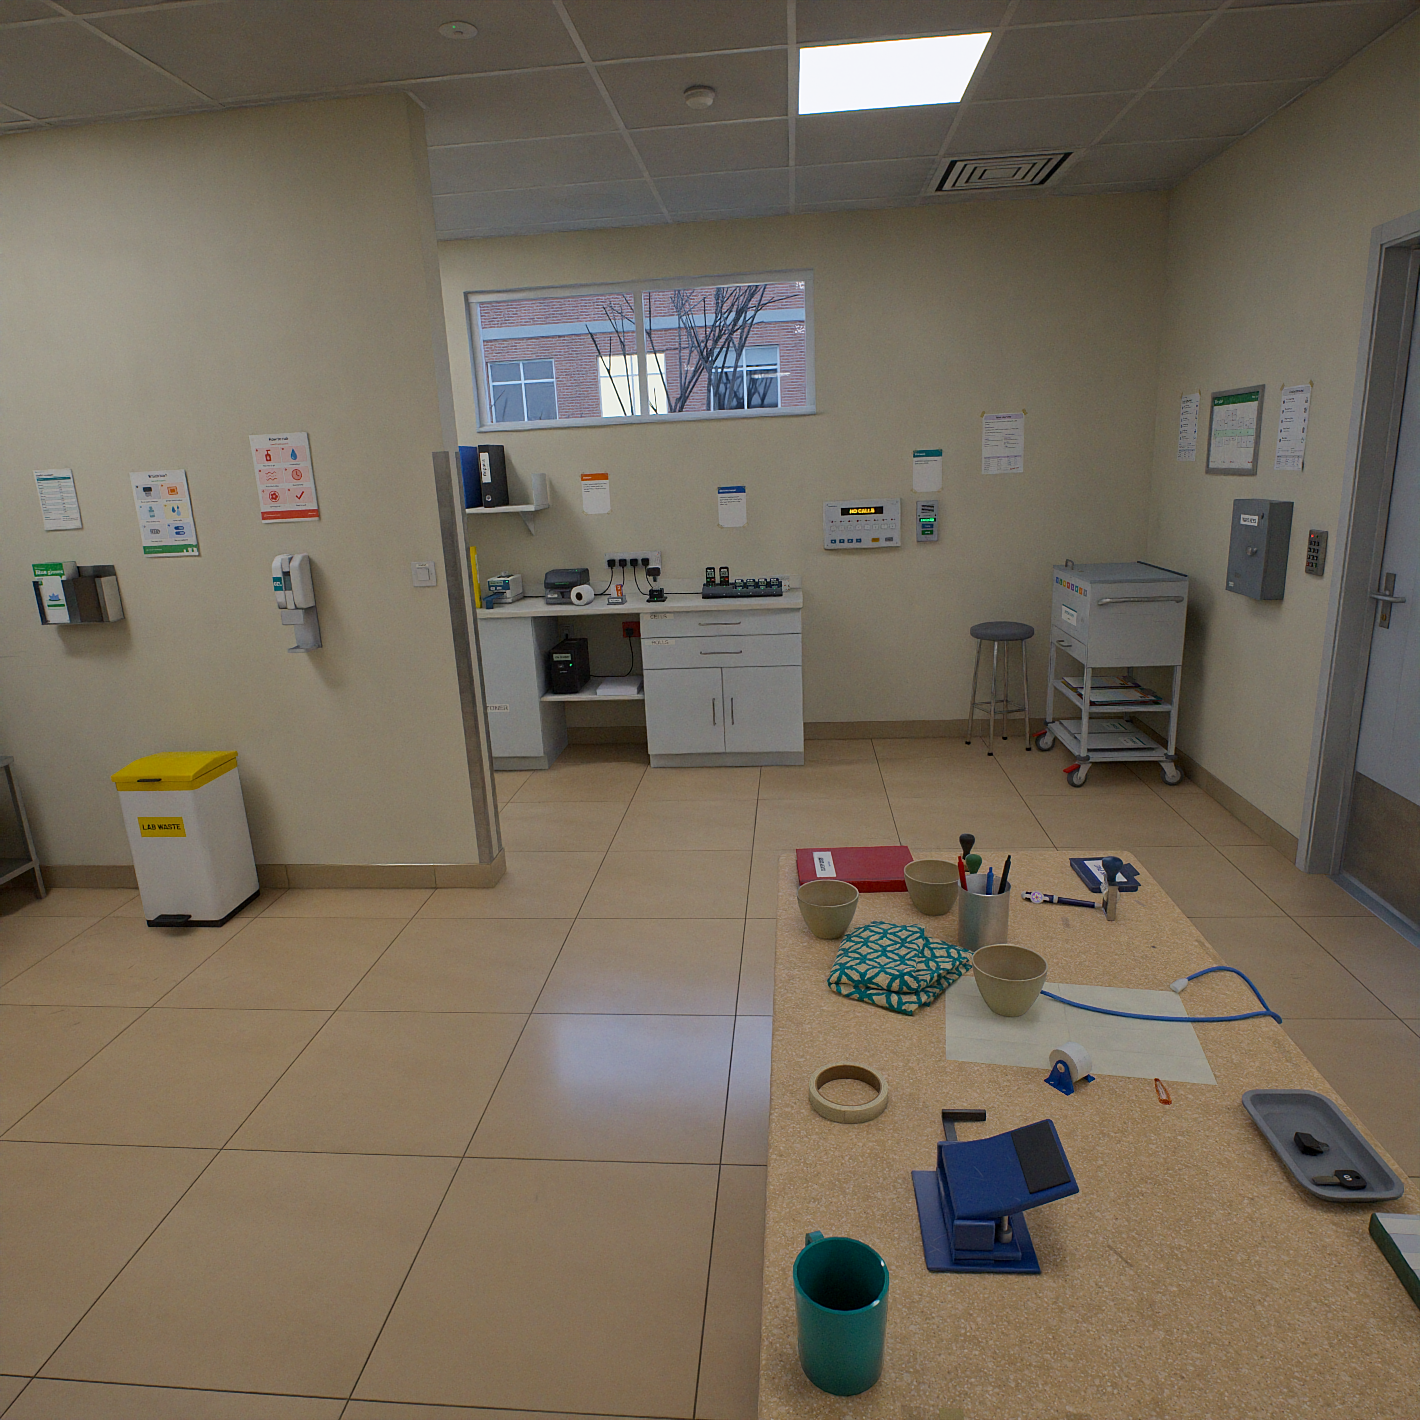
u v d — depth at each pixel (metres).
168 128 3.014
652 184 4.038
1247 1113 1.077
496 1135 2.261
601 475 5.064
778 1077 1.186
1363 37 2.825
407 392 3.167
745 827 4.105
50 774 3.674
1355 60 2.975
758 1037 2.601
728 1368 1.645
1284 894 3.260
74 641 3.516
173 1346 1.731
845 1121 1.095
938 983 1.355
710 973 2.941
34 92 2.770
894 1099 1.134
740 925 3.238
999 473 4.880
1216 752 4.138
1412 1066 2.336
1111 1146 1.038
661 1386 1.618
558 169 3.782
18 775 3.689
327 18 2.436
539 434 5.039
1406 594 2.974
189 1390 1.643
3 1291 1.865
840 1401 0.770
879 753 5.036
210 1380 1.661
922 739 5.246
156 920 3.324
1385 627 3.078
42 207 3.114
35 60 2.565
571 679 4.922
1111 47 2.843
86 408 3.280
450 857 3.609
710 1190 2.058
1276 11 2.635
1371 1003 2.607
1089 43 2.809
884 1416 0.756
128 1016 2.844
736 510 5.048
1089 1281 0.870
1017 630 4.749
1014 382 4.759
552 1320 1.756
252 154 3.013
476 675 3.491
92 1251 1.959
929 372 4.783
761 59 2.830
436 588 3.336
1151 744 4.398
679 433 4.973
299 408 3.213
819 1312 0.752
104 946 3.293
